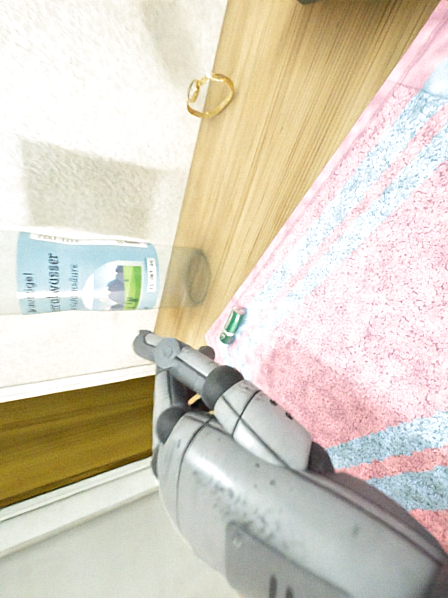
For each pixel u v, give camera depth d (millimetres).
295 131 214
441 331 130
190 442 99
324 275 188
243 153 277
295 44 213
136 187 379
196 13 295
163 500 109
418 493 140
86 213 371
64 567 963
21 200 329
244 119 274
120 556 1030
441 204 129
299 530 75
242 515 83
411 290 141
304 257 204
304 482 83
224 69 306
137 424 1379
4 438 1148
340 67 179
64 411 1316
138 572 1009
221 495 87
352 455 172
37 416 1259
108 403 1420
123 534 1085
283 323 225
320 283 191
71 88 287
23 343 453
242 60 275
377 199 156
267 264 241
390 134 149
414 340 140
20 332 438
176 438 103
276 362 233
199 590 1018
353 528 72
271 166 240
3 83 264
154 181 385
